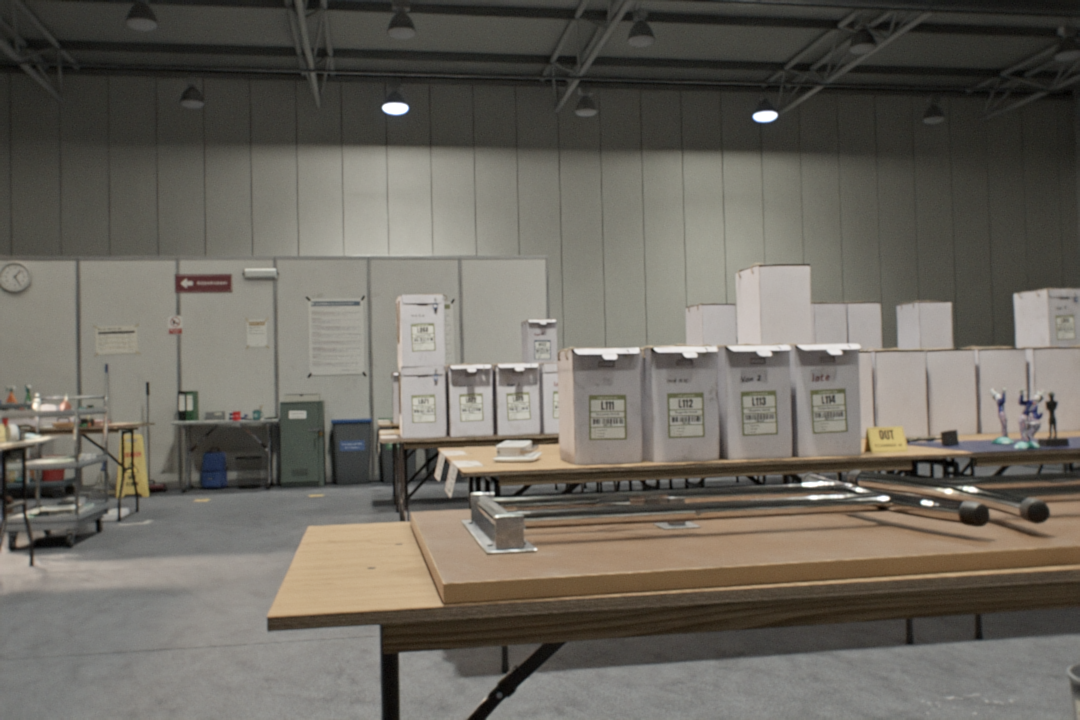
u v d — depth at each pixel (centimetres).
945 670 348.0
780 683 337.6
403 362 592.0
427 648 120.1
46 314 1069.9
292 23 2151.4
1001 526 152.4
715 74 2643.3
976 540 140.2
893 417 485.4
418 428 593.4
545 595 121.0
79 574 575.0
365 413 1121.4
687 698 324.0
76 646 410.1
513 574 123.2
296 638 414.6
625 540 147.6
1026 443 394.2
